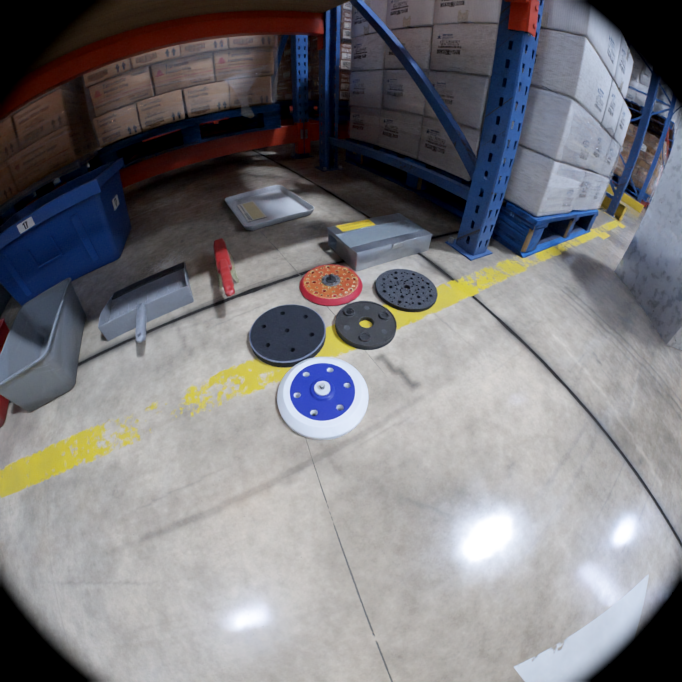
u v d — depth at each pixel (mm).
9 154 512
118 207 763
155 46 537
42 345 491
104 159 883
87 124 929
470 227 782
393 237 699
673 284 508
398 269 674
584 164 641
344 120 1430
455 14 490
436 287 648
